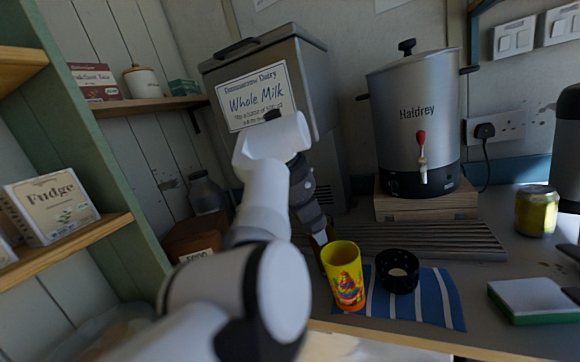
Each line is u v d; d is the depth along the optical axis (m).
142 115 0.838
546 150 0.690
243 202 0.285
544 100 0.650
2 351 0.496
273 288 0.162
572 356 0.310
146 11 0.895
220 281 0.178
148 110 0.795
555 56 0.609
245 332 0.143
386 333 0.406
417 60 0.489
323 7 0.757
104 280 0.677
